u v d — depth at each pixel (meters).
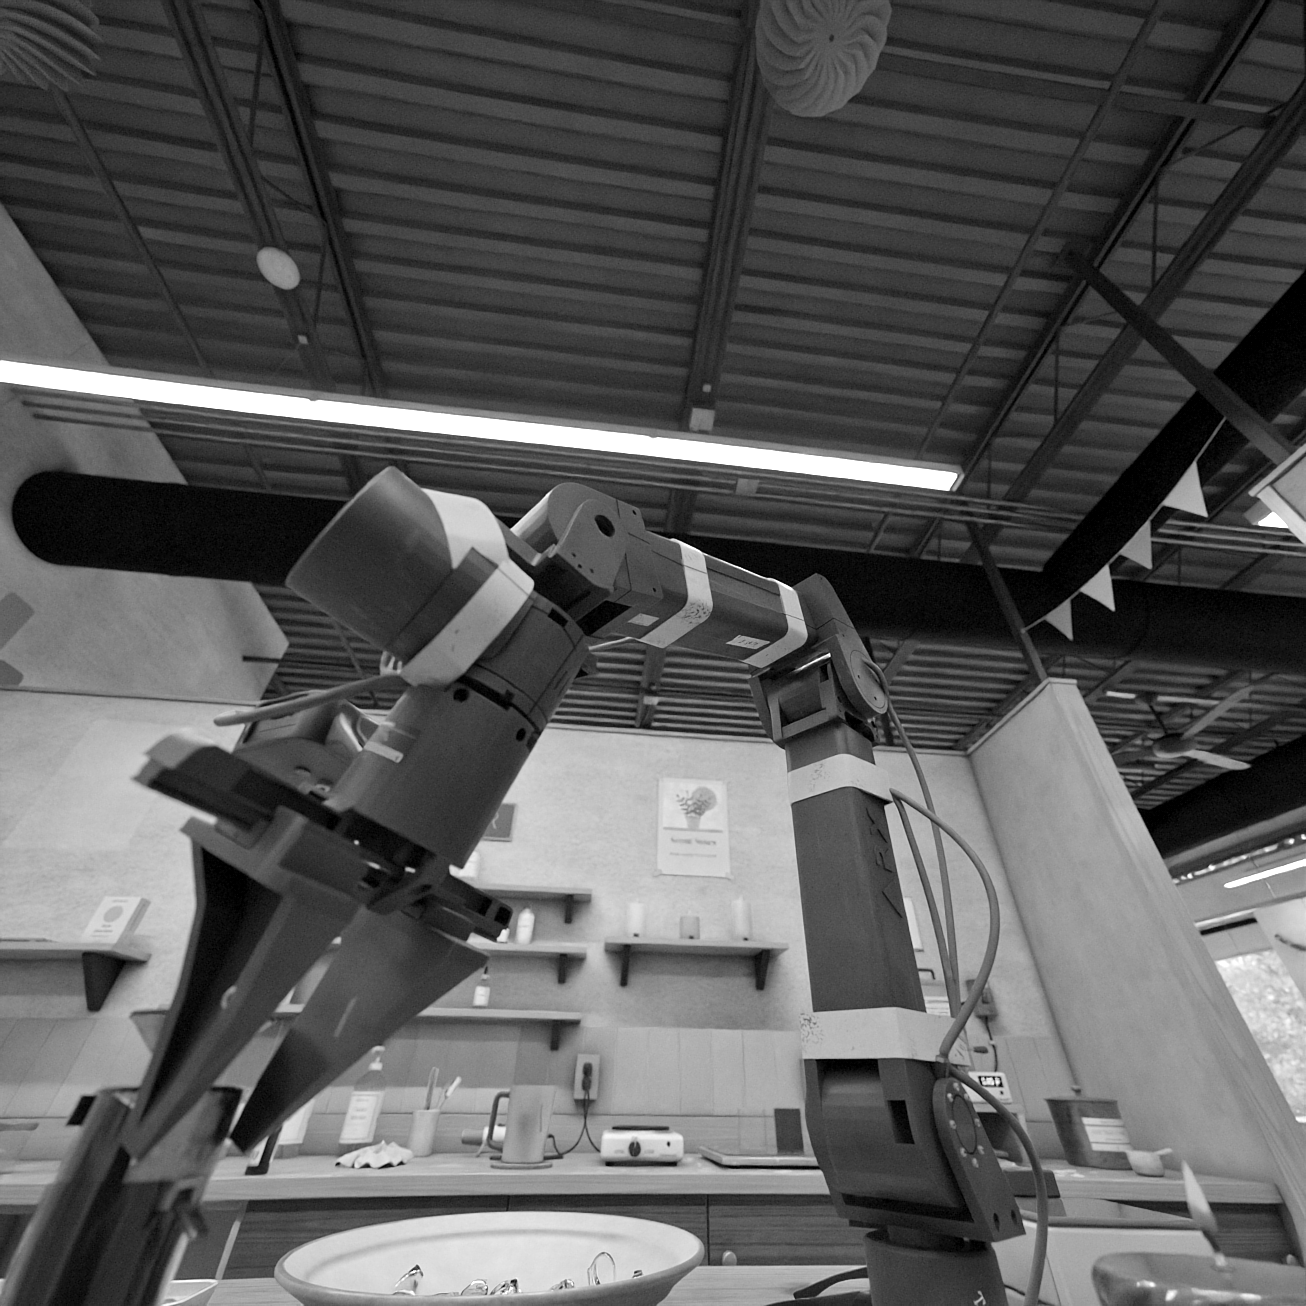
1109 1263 0.186
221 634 3.952
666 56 2.100
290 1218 1.269
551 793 2.528
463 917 0.247
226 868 0.193
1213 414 2.313
